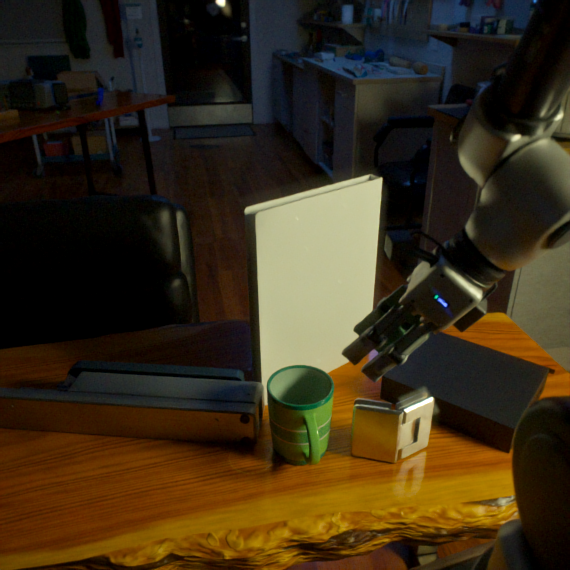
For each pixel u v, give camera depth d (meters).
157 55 6.125
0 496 0.700
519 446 0.377
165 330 1.051
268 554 0.645
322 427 0.715
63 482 0.720
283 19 6.203
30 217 1.075
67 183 4.546
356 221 0.831
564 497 0.316
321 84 4.306
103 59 6.057
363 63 4.187
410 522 0.671
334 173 4.063
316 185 4.428
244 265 3.094
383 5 3.949
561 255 1.898
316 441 0.674
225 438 0.771
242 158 5.218
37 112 3.223
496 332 1.033
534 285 1.937
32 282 1.100
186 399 0.779
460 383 0.825
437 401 0.797
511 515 0.686
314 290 0.827
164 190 4.350
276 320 0.798
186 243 1.229
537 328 2.034
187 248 1.233
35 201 1.116
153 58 6.144
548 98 0.443
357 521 0.667
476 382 0.827
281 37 6.286
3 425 0.808
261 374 0.821
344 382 0.902
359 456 0.750
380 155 3.619
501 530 0.395
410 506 0.680
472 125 0.497
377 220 0.862
